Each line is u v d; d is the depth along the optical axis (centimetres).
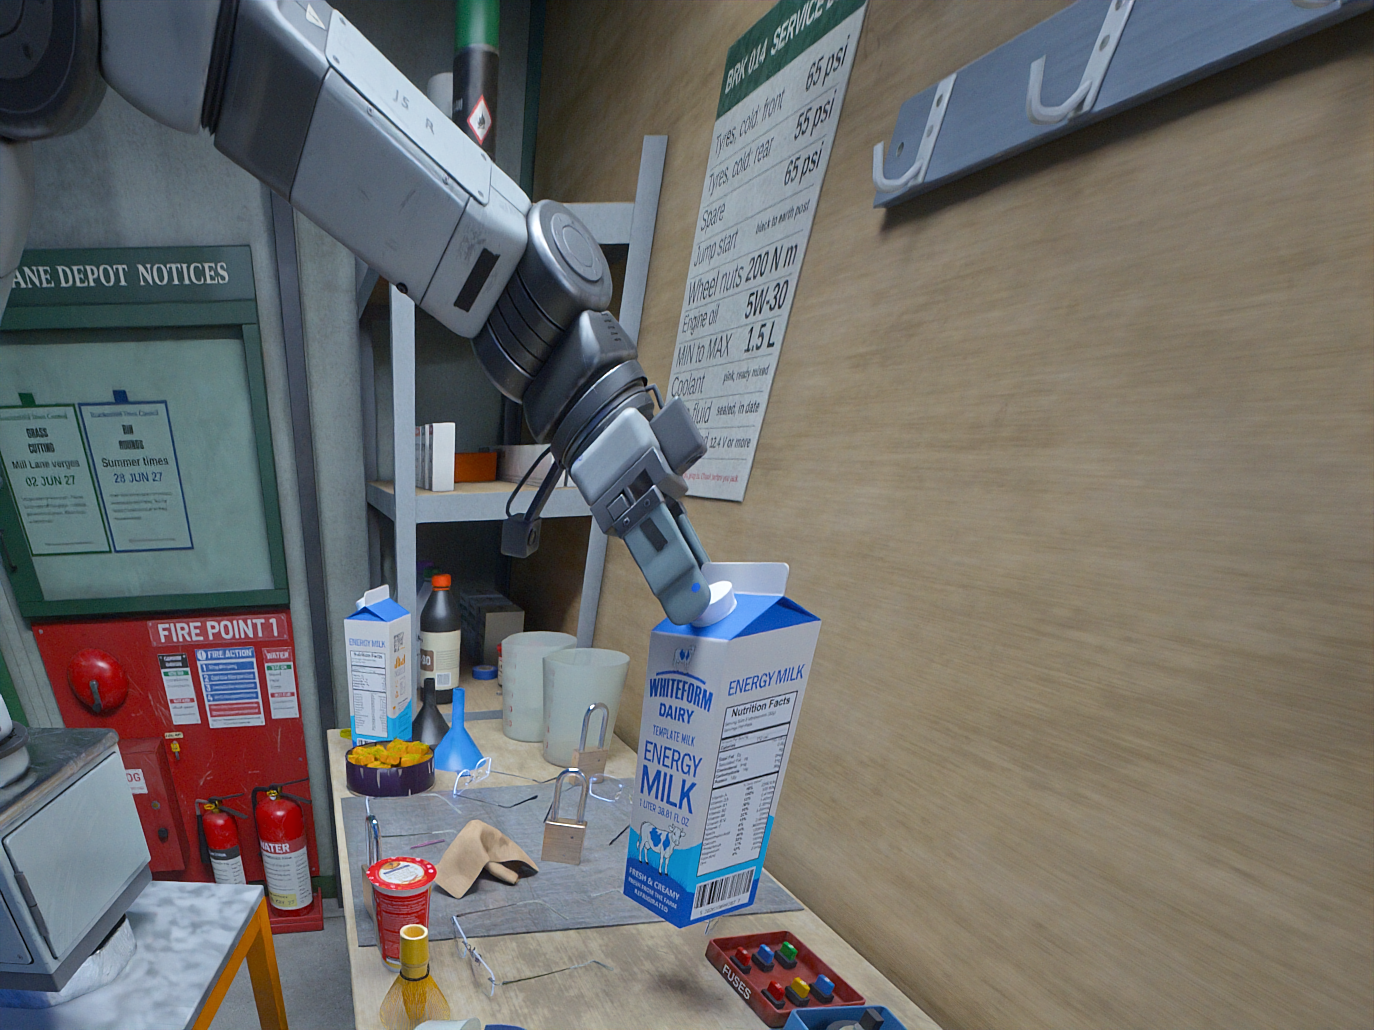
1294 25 35.5
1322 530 37.3
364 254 42.0
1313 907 39.0
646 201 98.6
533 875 87.8
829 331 70.0
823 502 73.0
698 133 88.4
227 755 221.0
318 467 176.8
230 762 222.6
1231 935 42.8
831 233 68.6
